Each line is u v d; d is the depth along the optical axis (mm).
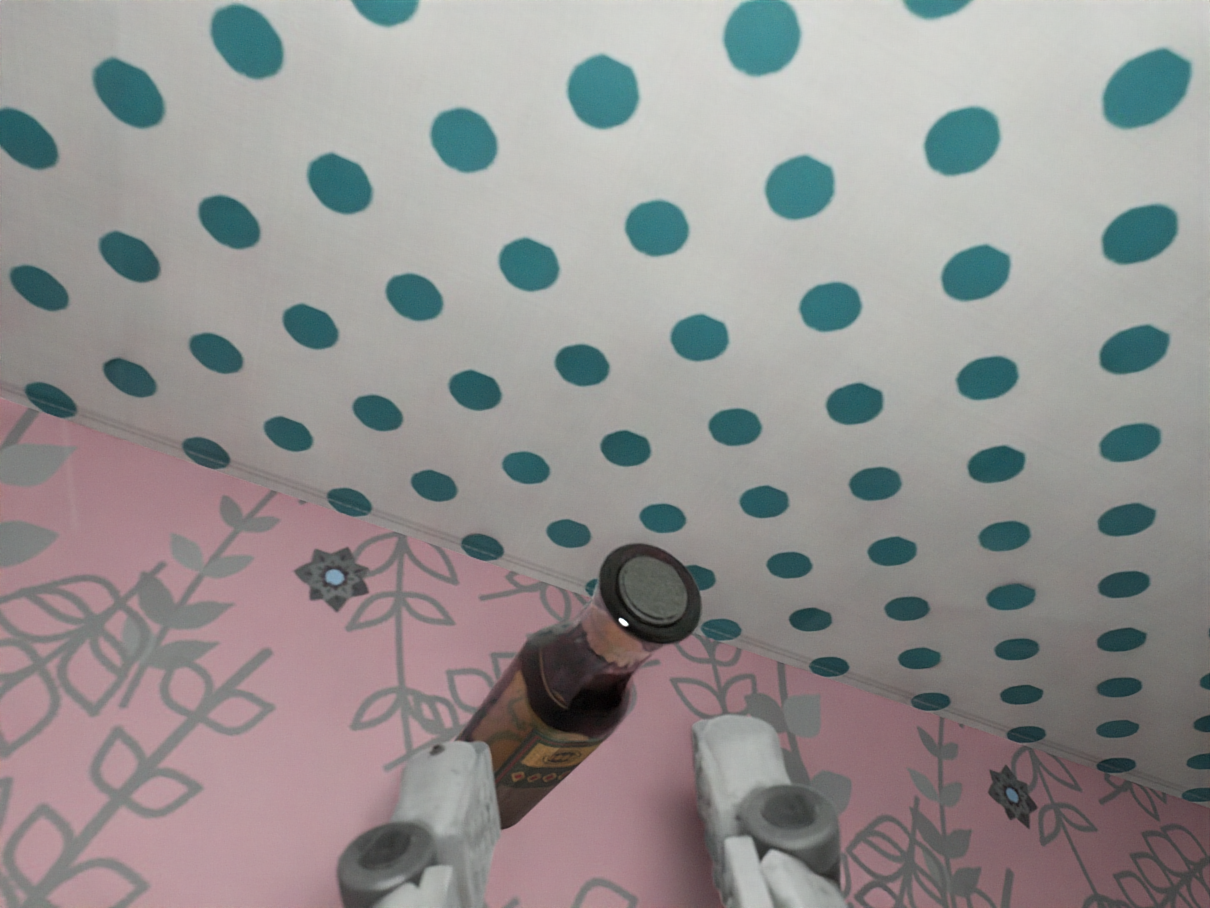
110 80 169
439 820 116
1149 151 157
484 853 125
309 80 164
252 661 225
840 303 188
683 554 260
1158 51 144
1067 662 280
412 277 196
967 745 311
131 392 234
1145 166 159
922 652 285
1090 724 307
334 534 258
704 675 282
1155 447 208
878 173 165
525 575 278
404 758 225
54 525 226
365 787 217
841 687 303
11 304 215
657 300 193
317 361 218
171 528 239
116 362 226
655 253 184
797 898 98
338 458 245
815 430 217
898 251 177
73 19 161
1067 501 225
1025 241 172
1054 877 290
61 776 192
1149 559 238
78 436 244
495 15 152
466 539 267
